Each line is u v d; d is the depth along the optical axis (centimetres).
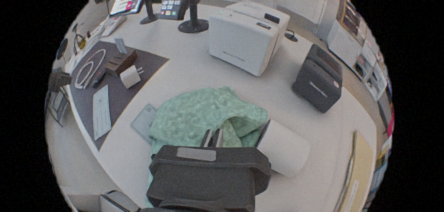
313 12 160.3
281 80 34.3
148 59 36.4
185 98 25.3
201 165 12.0
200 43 39.5
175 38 40.9
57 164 63.2
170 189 9.7
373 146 28.8
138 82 32.5
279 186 23.3
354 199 19.4
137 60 36.4
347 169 26.4
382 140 103.1
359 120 34.1
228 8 27.6
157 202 9.3
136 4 28.6
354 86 148.2
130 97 30.5
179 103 24.8
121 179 22.1
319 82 24.9
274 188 23.1
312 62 25.6
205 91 26.4
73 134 95.3
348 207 18.7
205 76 33.5
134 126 27.2
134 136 26.4
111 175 22.1
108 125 26.8
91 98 30.3
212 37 30.7
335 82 23.4
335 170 26.7
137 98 30.4
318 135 28.0
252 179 10.9
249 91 32.1
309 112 30.5
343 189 23.2
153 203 9.5
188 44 39.2
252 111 25.6
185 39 40.5
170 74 33.7
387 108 111.2
